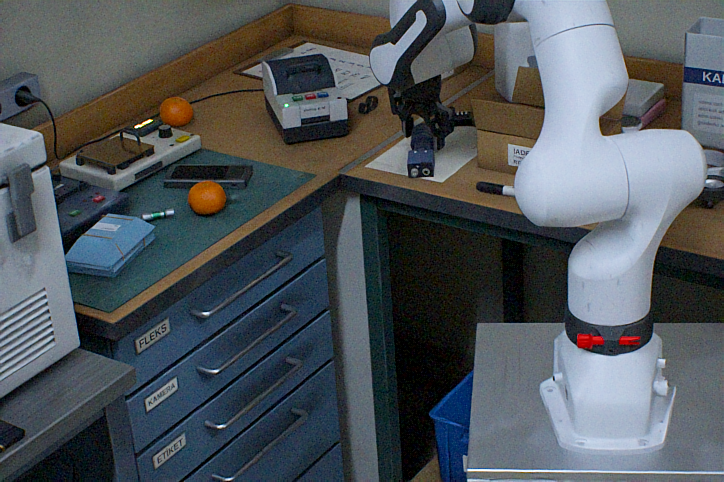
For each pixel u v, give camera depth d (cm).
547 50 192.1
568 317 199.5
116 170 259.6
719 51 254.0
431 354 350.9
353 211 268.5
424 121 261.3
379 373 282.3
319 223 263.5
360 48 319.9
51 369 208.4
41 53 270.7
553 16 191.6
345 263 275.2
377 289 273.3
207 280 239.7
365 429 291.4
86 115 280.1
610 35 191.6
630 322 195.9
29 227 194.9
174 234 243.6
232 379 251.4
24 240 196.9
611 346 194.8
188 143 269.7
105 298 225.4
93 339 226.8
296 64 275.6
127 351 226.2
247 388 255.6
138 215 250.7
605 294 193.6
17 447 191.6
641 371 195.5
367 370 284.0
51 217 200.3
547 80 192.4
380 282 272.2
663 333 219.8
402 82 237.6
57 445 203.0
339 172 262.5
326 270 278.8
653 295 309.1
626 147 187.8
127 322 221.6
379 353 280.1
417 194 254.2
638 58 285.0
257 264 250.2
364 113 285.3
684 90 260.4
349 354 284.9
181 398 240.3
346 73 305.3
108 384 204.1
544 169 185.5
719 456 191.8
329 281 279.6
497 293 332.7
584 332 196.8
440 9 221.7
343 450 297.6
